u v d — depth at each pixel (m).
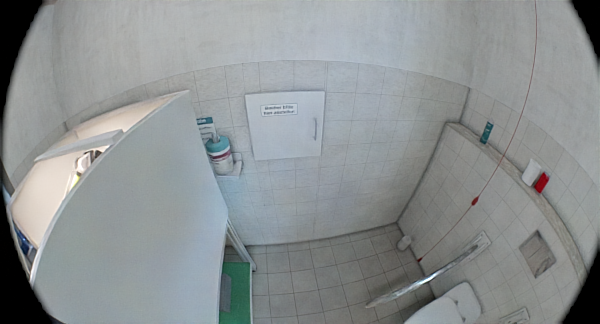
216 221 0.651
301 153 0.936
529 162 0.453
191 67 0.609
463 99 0.918
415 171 1.239
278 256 1.393
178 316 0.227
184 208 0.425
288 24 0.593
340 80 0.763
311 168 1.033
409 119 0.947
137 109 0.463
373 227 1.628
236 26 0.557
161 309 0.188
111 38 0.364
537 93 0.335
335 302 1.044
